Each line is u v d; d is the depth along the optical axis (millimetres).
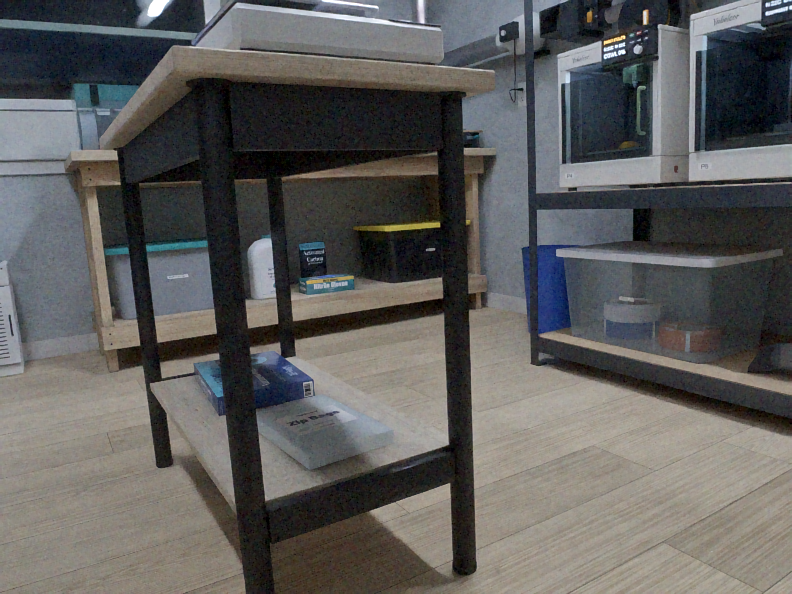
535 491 1258
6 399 2078
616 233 2560
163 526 1189
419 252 3083
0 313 2334
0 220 2527
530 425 1619
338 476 890
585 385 1925
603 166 1902
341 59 734
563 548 1048
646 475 1298
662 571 966
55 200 2628
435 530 1130
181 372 2327
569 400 1795
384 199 3498
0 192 2515
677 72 1724
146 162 1083
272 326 3127
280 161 1463
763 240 2032
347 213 3385
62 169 2616
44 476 1441
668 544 1039
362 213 3434
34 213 2591
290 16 709
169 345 2806
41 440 1678
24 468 1492
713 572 953
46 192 2606
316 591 966
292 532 820
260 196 3113
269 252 2726
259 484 778
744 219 2079
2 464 1521
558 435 1542
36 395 2111
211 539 1135
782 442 1416
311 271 3029
